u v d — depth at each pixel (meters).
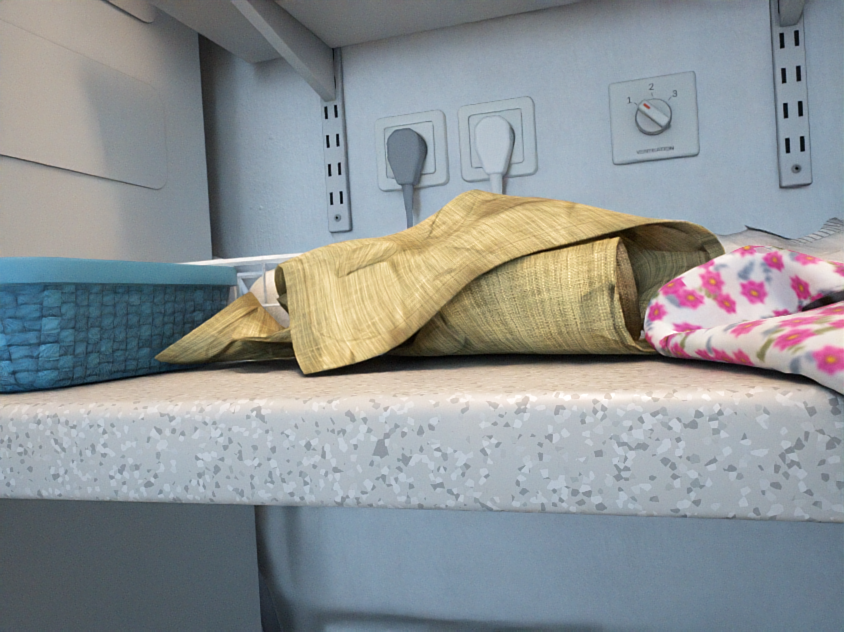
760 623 0.651
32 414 0.268
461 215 0.393
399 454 0.222
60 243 0.540
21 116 0.511
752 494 0.192
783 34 0.623
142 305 0.372
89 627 0.491
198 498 0.246
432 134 0.725
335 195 0.757
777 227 0.639
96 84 0.586
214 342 0.390
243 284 0.736
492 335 0.321
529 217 0.330
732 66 0.648
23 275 0.309
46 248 0.527
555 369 0.279
